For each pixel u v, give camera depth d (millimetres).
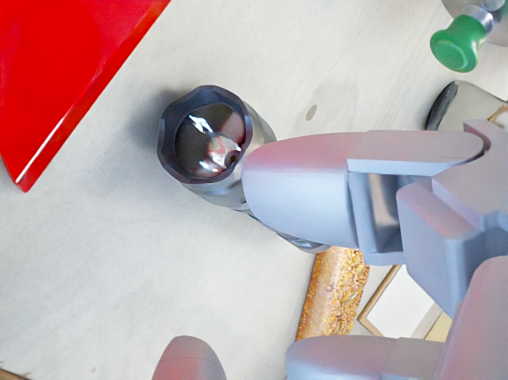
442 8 392
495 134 167
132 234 283
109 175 256
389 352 203
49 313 269
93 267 275
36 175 226
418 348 201
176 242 309
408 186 163
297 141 187
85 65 216
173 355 175
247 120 248
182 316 344
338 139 182
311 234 184
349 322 487
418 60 401
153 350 339
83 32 210
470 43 325
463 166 158
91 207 257
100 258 276
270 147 190
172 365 171
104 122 242
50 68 207
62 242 255
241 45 276
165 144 258
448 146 166
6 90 200
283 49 299
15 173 216
